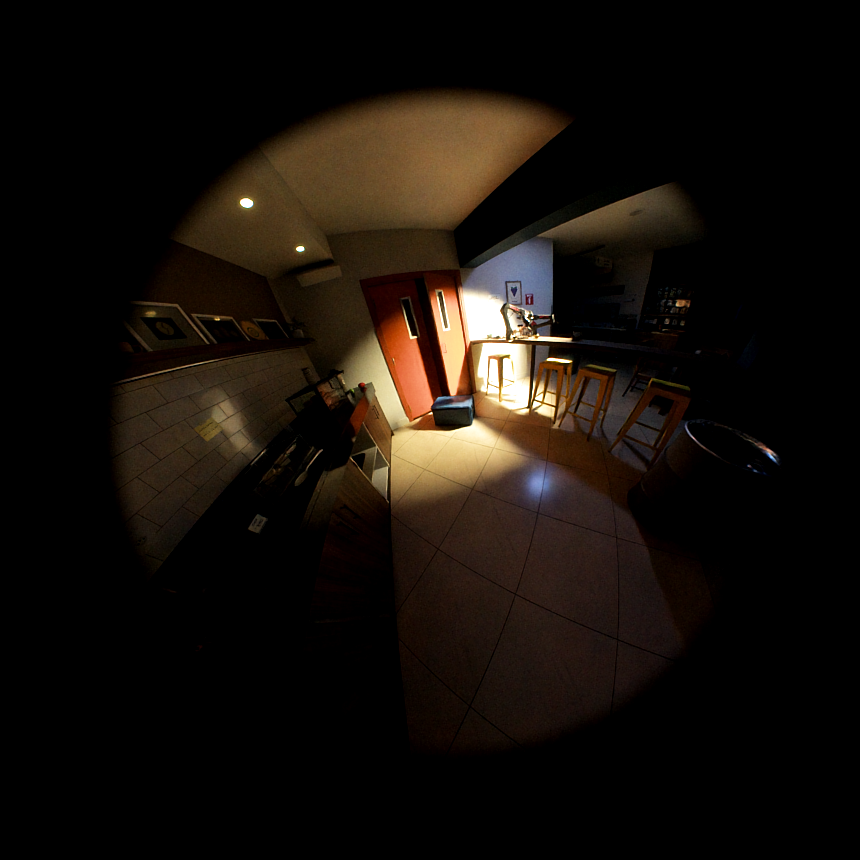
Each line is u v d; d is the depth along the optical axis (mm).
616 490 982
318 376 1688
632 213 914
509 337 1676
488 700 334
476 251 1505
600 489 1040
